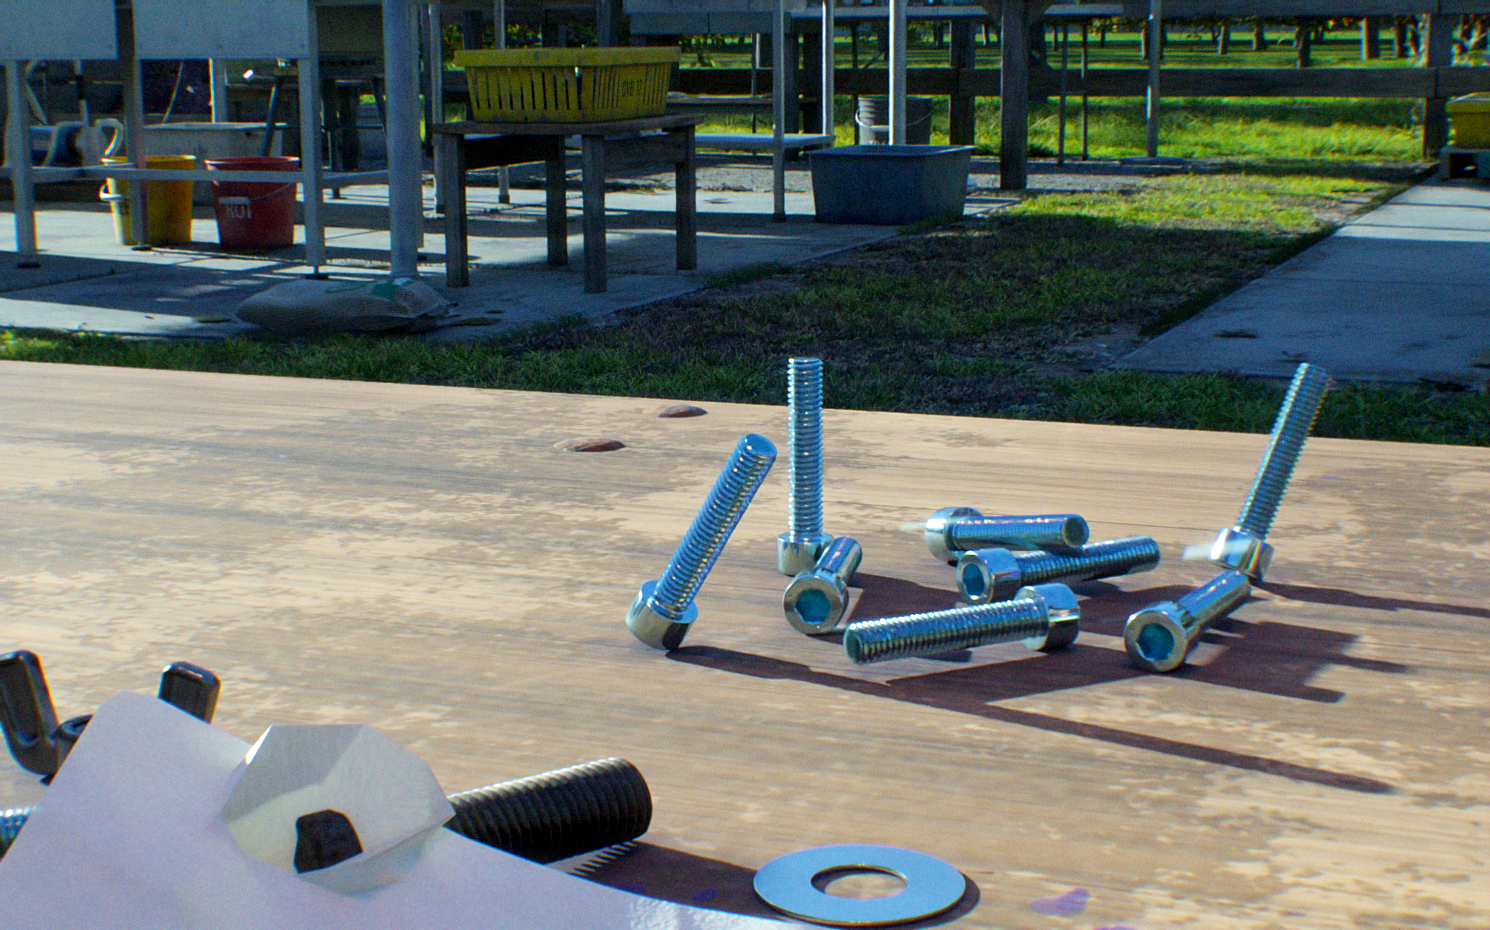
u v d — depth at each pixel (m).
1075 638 0.345
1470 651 0.343
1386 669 0.334
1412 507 0.444
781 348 4.691
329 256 6.873
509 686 0.330
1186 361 4.593
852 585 0.387
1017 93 9.231
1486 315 5.250
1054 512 0.442
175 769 0.223
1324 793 0.281
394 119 5.274
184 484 0.478
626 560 0.406
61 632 0.362
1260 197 8.500
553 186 6.512
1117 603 0.373
